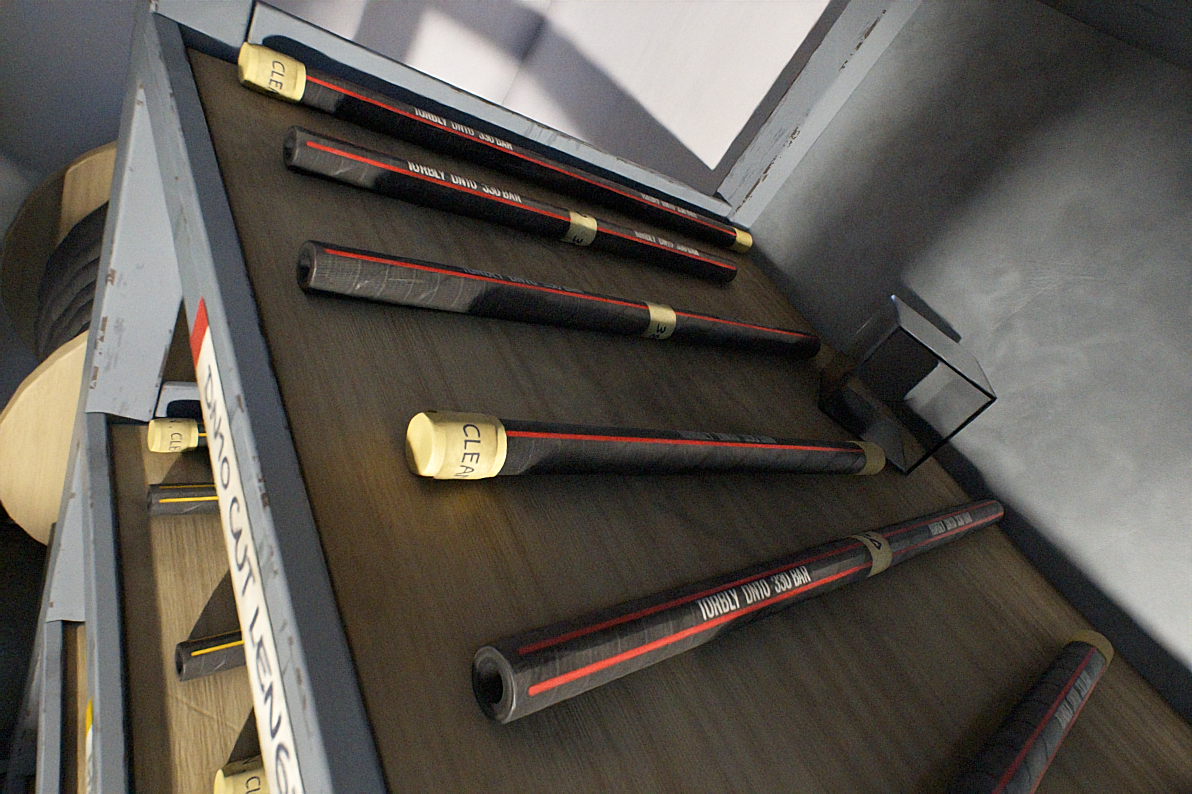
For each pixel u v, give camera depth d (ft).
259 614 0.509
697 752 0.611
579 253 1.340
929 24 1.729
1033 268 1.530
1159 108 1.384
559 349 1.014
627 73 2.703
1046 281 1.510
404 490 0.646
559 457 0.741
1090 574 1.428
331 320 0.769
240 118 0.989
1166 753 1.153
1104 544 1.413
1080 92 1.483
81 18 2.401
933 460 1.637
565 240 1.325
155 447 1.496
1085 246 1.460
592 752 0.552
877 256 1.802
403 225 1.026
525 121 1.481
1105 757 1.026
